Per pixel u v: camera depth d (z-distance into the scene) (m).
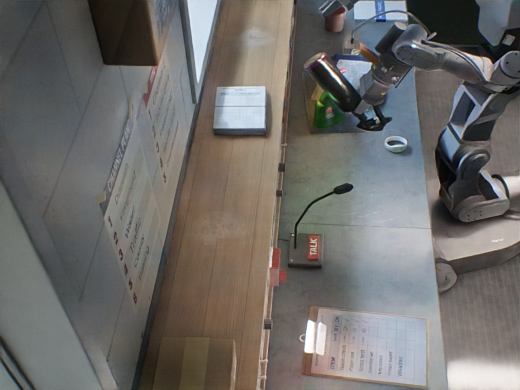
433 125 3.607
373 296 2.016
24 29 0.845
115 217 1.271
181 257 1.751
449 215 2.970
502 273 2.957
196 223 1.827
